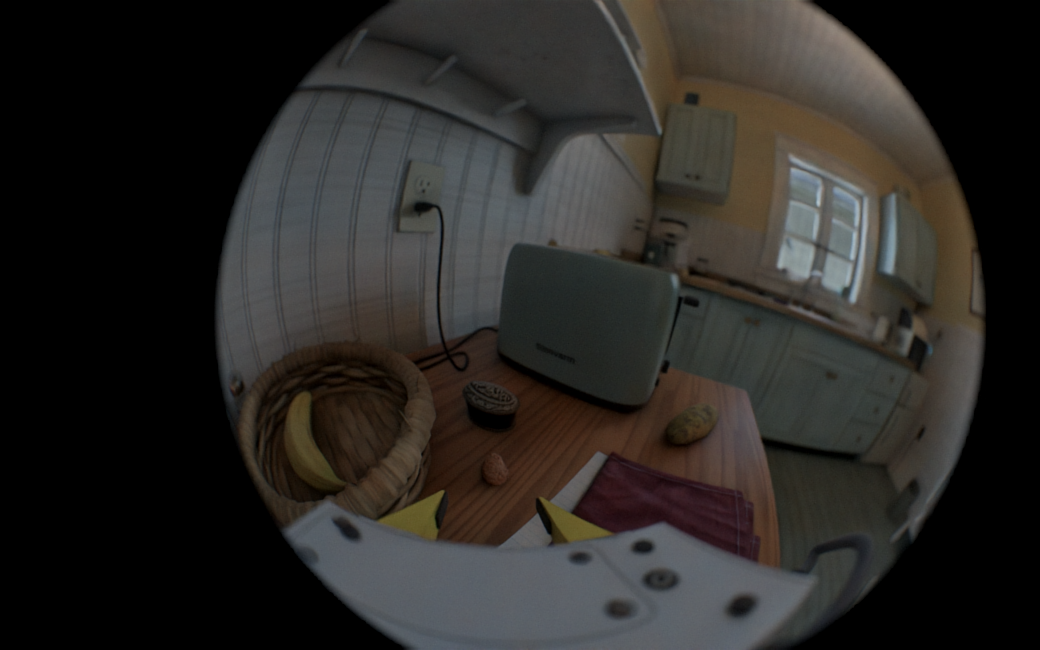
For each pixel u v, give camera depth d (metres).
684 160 1.275
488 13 0.071
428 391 0.166
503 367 0.346
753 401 1.149
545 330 0.307
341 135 0.096
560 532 0.073
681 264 1.281
